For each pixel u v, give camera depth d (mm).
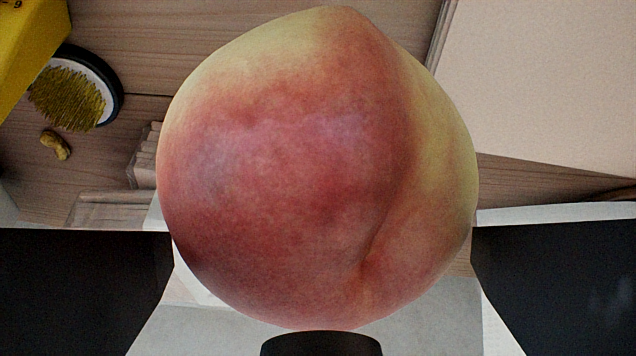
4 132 339
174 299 349
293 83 94
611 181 307
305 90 93
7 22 207
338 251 98
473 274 421
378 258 109
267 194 92
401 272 110
